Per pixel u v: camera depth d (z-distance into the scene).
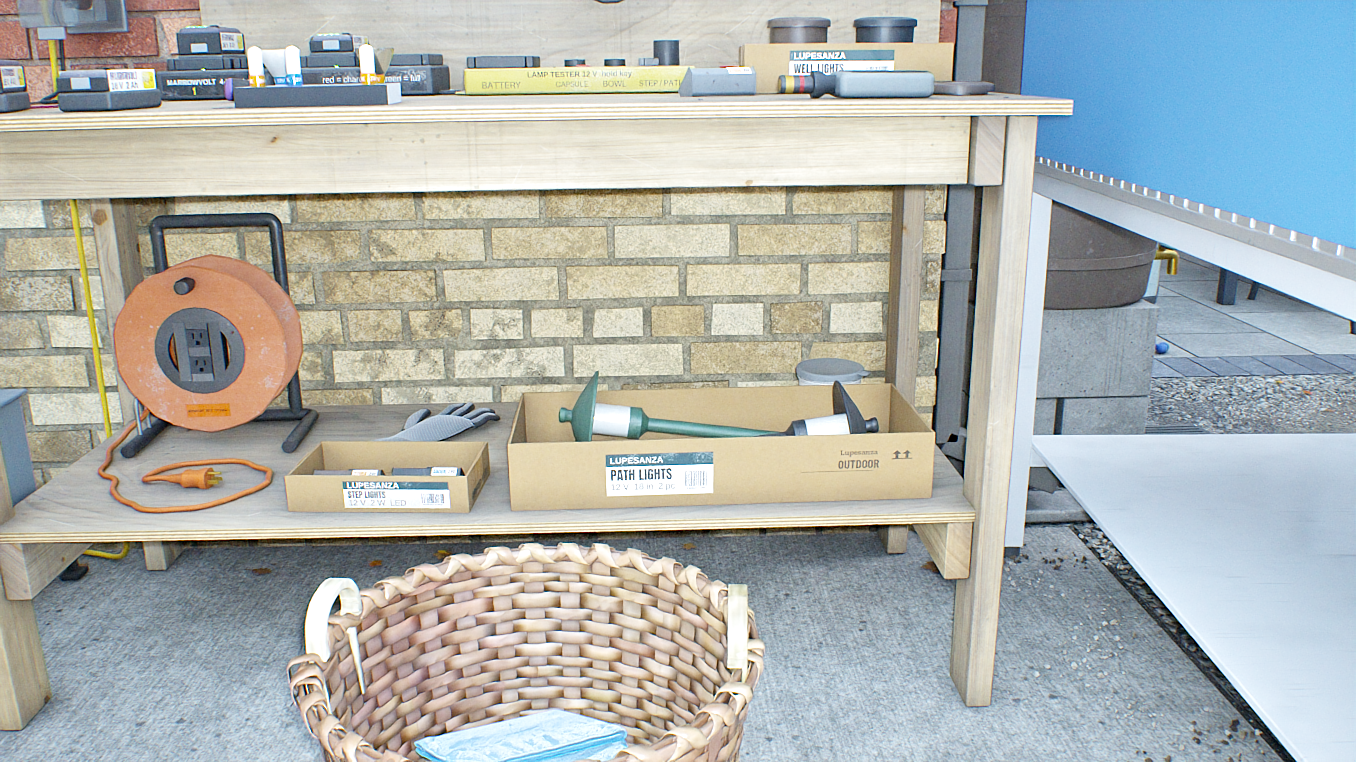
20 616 1.542
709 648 1.289
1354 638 1.304
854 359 2.087
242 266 1.809
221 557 2.095
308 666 1.104
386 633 1.287
